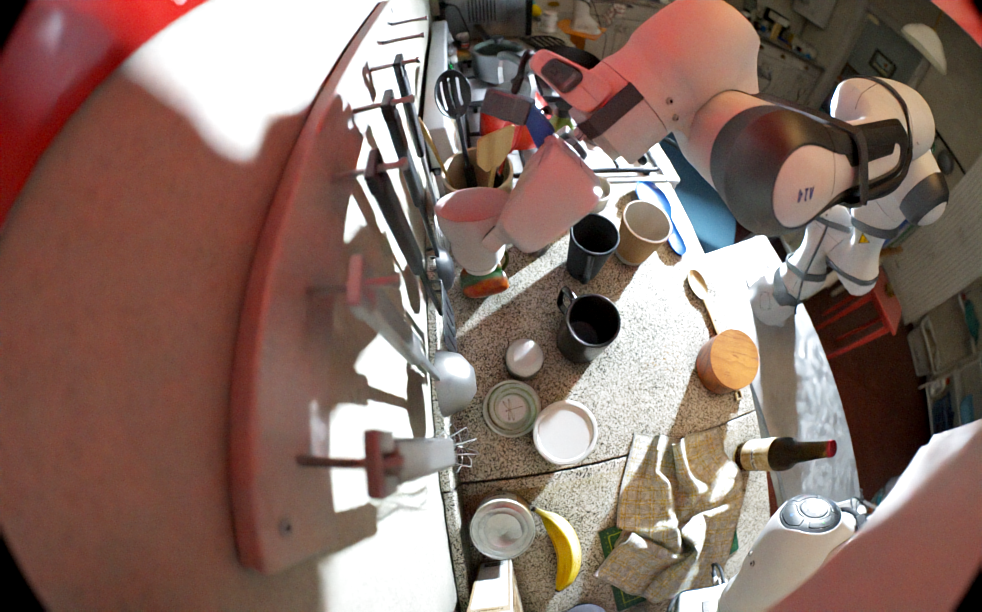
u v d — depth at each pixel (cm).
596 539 41.8
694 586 34.7
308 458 10.5
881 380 121.2
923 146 9.8
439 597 25.6
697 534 36.3
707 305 58.6
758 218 17.0
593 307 52.6
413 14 55.2
